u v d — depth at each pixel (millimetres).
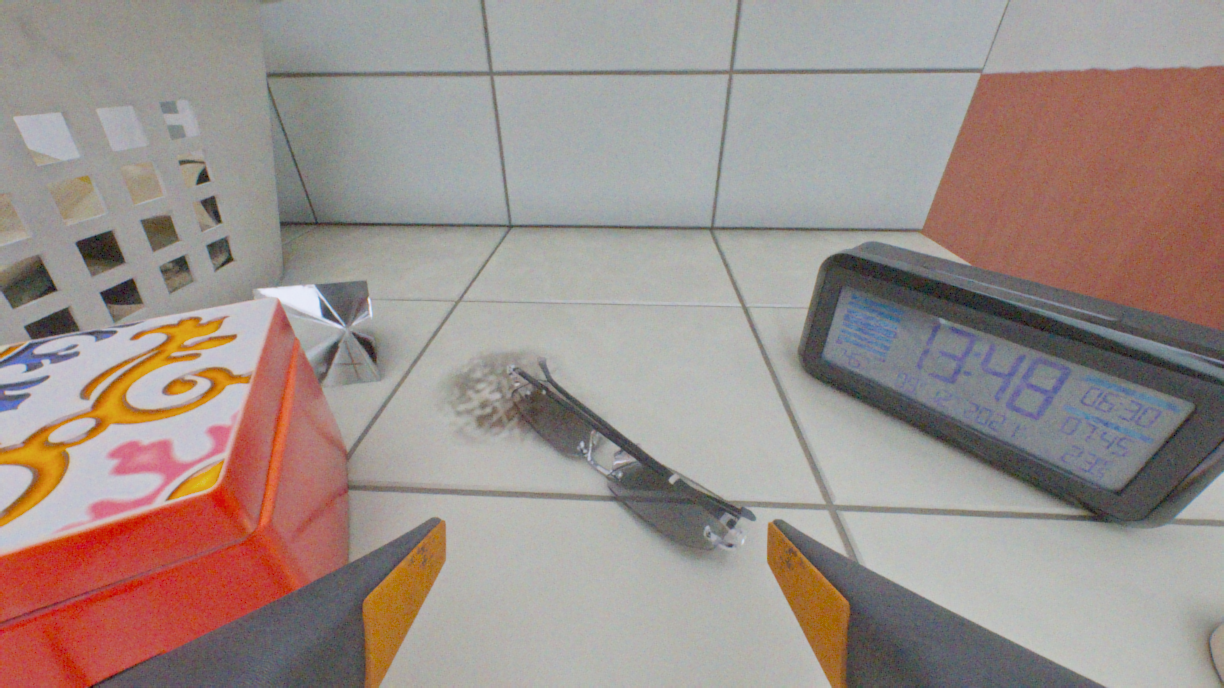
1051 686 59
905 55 393
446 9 393
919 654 67
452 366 274
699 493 166
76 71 208
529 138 445
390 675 137
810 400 245
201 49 265
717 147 441
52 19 196
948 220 472
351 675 77
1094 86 402
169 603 103
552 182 467
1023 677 61
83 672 101
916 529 178
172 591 102
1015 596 156
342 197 488
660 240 458
